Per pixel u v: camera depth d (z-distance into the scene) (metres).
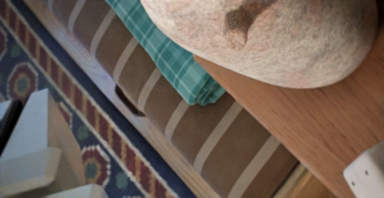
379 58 0.639
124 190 1.844
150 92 1.313
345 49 0.579
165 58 1.206
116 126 1.897
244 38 0.461
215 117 1.217
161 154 1.801
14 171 0.143
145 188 1.805
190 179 1.736
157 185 1.784
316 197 1.301
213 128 1.216
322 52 0.558
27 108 0.177
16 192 0.140
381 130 0.627
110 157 1.891
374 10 0.610
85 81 1.994
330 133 0.655
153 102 1.307
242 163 1.178
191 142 1.241
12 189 0.140
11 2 2.242
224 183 1.196
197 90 1.167
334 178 0.645
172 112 1.274
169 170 1.770
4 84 2.196
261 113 0.701
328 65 0.582
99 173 1.905
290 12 0.496
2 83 2.202
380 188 0.493
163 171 1.781
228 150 1.194
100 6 1.426
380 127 0.628
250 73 0.568
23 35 2.180
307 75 0.584
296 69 0.565
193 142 1.238
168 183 1.766
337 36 0.557
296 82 0.598
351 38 0.576
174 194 1.750
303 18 0.510
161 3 0.484
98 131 1.932
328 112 0.660
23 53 2.166
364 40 0.600
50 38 2.105
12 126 0.177
